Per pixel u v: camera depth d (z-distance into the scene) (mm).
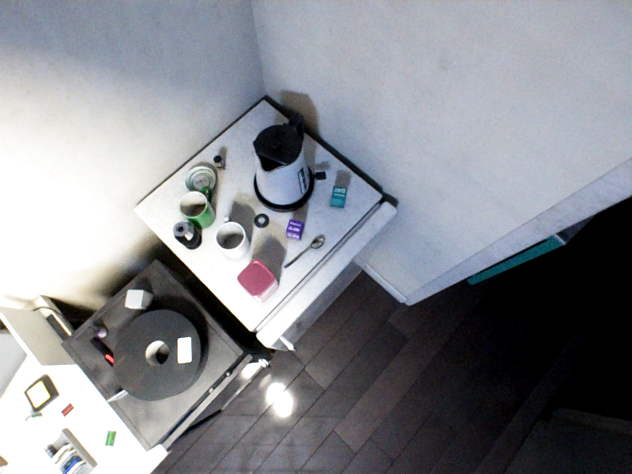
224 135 1130
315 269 1005
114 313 887
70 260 1051
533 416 1629
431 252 1180
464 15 537
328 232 1022
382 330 1757
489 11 508
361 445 1601
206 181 1069
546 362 1701
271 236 1021
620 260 1855
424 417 1633
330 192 1062
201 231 1028
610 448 1202
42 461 910
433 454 1586
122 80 783
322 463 1580
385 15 639
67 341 867
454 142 743
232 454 1595
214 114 1089
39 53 628
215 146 1117
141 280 913
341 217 1037
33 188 799
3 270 892
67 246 1002
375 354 1722
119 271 1283
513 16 490
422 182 929
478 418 1629
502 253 903
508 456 1580
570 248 1878
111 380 838
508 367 1697
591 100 495
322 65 877
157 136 974
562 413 1566
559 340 1733
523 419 1625
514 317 1770
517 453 1569
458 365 1702
